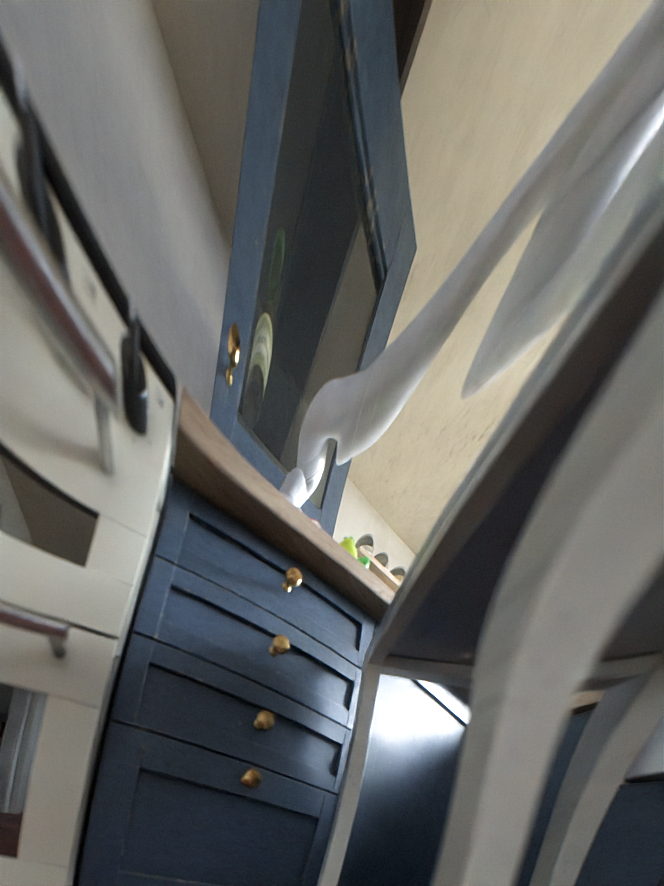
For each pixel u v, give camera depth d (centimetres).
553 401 17.9
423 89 70.0
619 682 33.9
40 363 24.9
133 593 34.5
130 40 70.0
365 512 107.0
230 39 70.4
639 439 11.1
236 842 46.3
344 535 105.3
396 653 41.1
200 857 44.6
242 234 55.1
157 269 73.4
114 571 29.6
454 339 82.1
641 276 16.1
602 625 11.0
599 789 33.4
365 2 58.5
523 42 68.7
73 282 25.8
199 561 36.1
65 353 22.2
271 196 56.5
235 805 45.2
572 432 20.0
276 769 45.9
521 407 18.7
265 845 48.3
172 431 29.7
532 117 71.1
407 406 88.5
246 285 56.1
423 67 69.3
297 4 55.2
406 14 63.3
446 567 26.5
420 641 36.9
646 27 37.4
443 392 86.9
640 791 50.0
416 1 62.9
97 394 23.1
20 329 24.4
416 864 65.0
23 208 20.3
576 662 11.2
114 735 36.8
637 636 31.0
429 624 33.5
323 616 45.3
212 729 41.2
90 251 26.0
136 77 70.5
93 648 30.6
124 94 70.0
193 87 72.5
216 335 79.2
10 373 24.3
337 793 51.1
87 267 26.0
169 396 28.9
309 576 42.4
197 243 75.9
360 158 61.5
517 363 84.6
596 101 38.3
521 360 84.4
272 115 55.2
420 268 77.3
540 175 39.6
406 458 95.9
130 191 70.9
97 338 21.8
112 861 39.4
